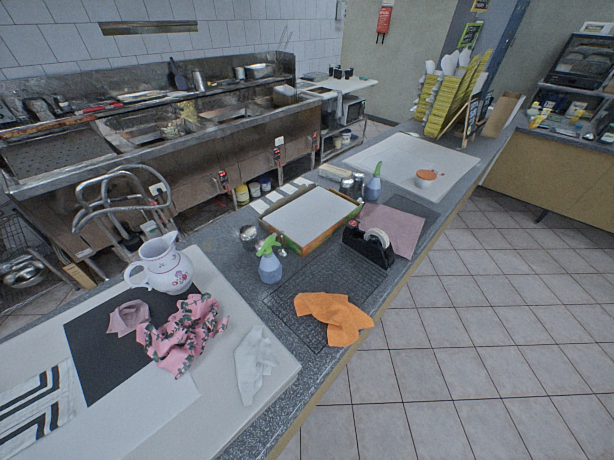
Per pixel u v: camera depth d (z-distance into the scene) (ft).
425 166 5.256
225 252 3.337
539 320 5.824
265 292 2.891
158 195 6.104
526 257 7.315
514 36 12.699
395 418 4.360
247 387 2.095
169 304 2.671
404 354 5.176
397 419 4.350
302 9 9.082
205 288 2.845
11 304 5.774
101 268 6.622
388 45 12.971
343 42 14.457
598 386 4.802
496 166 8.288
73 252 5.312
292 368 2.242
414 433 4.210
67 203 4.815
